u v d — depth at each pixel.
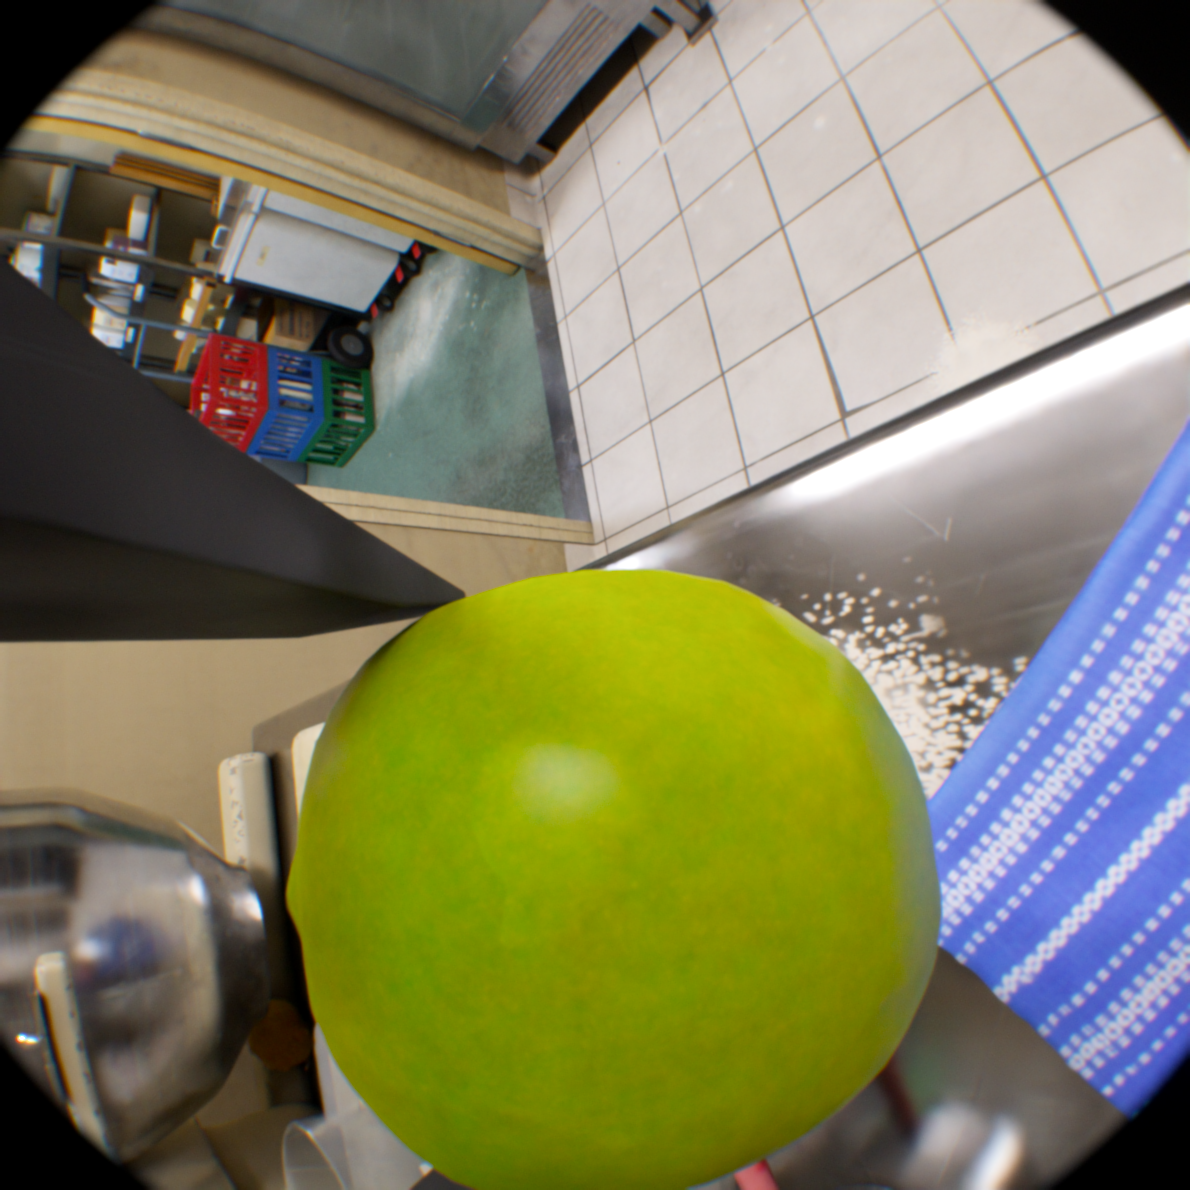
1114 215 0.810
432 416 2.343
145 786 0.901
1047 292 0.889
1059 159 0.860
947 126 0.988
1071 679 0.153
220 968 0.444
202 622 0.057
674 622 0.057
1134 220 0.789
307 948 0.051
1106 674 0.148
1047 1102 0.157
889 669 0.203
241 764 0.699
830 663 0.060
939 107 0.995
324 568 0.053
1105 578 0.148
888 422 0.207
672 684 0.050
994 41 0.909
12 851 0.380
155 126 1.222
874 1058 0.052
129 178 2.239
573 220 1.747
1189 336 0.141
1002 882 0.162
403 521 1.305
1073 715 0.153
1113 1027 0.136
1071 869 0.152
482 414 2.079
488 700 0.050
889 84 1.061
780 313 1.247
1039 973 0.151
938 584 0.192
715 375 1.367
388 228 1.681
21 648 0.838
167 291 2.886
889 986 0.050
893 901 0.051
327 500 1.207
